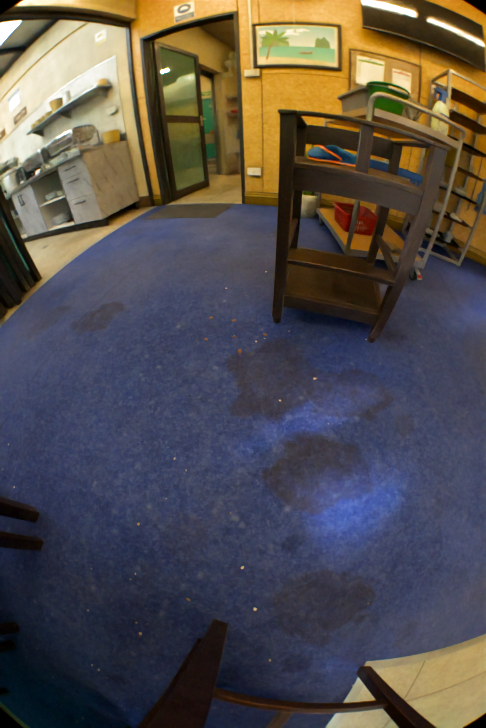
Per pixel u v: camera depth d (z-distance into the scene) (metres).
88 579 0.353
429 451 0.540
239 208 1.851
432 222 1.430
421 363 0.740
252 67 0.853
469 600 0.220
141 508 0.493
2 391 0.712
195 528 0.468
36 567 0.335
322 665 0.216
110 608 0.311
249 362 0.768
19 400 0.686
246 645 0.275
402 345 0.796
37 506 0.456
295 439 0.604
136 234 1.599
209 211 1.823
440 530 0.393
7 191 1.646
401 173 0.706
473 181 0.947
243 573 0.399
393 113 0.474
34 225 1.994
